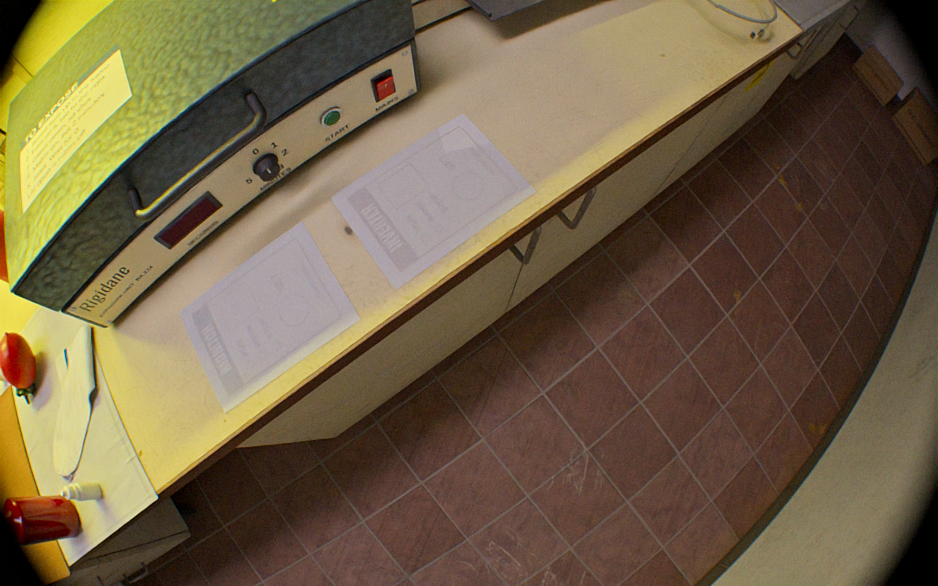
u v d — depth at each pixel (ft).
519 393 4.099
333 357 1.238
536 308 4.306
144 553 2.658
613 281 4.373
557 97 1.464
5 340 1.018
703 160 4.755
